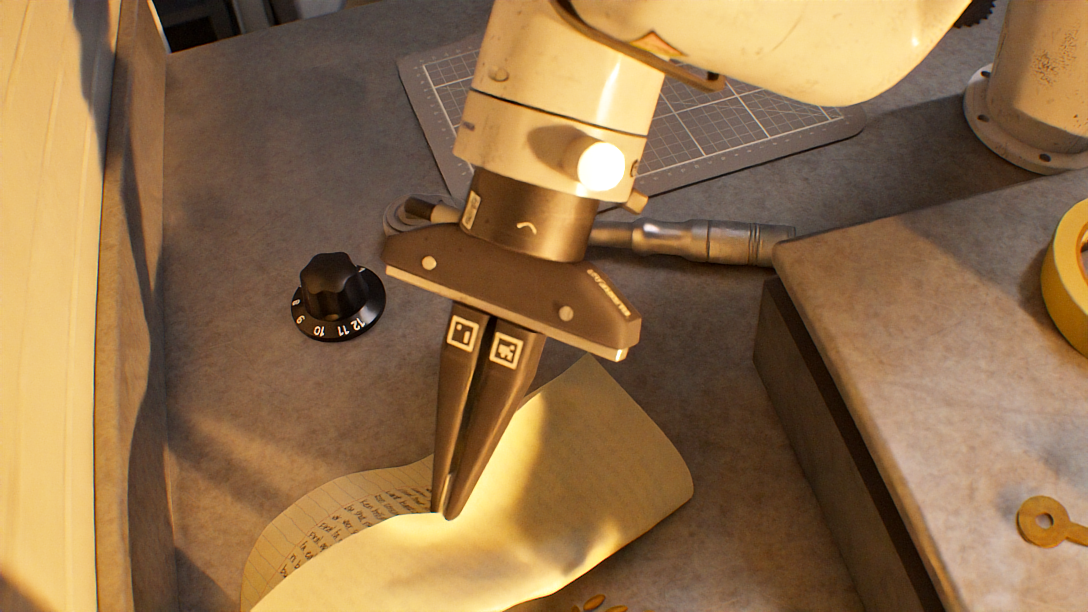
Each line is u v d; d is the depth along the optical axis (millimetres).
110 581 444
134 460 511
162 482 551
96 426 501
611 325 416
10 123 471
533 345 437
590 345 428
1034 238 488
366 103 770
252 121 769
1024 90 654
